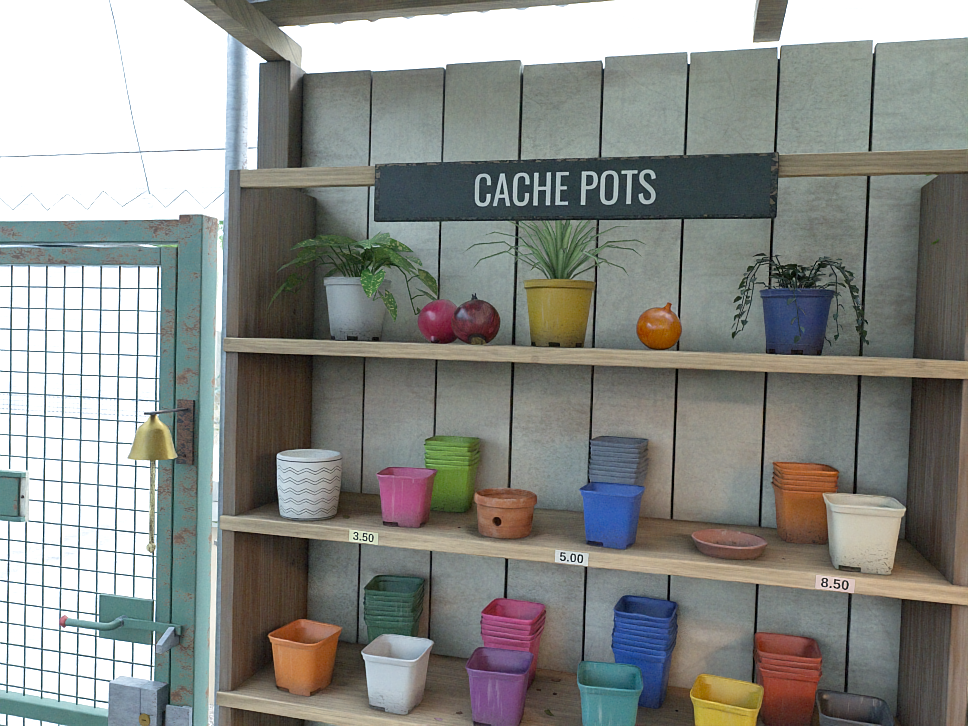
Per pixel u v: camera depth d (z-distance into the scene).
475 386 1.535
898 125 1.339
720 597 1.428
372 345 1.284
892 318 1.348
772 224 1.410
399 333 1.575
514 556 1.232
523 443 1.518
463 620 1.552
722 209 1.138
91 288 1.848
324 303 1.616
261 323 1.425
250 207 1.377
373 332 1.404
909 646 1.289
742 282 1.271
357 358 1.601
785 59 1.383
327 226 1.611
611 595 1.480
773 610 1.409
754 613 1.414
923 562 1.196
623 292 1.461
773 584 1.136
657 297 1.446
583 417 1.487
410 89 1.557
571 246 1.315
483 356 1.238
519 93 1.501
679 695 1.412
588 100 1.471
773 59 1.385
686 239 1.429
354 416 1.605
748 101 1.397
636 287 1.455
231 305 1.357
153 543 1.653
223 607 1.374
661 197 1.159
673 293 1.439
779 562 1.172
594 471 1.372
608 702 1.215
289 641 1.356
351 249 1.469
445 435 1.553
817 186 1.375
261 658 1.468
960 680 1.085
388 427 1.585
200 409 1.750
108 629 1.756
